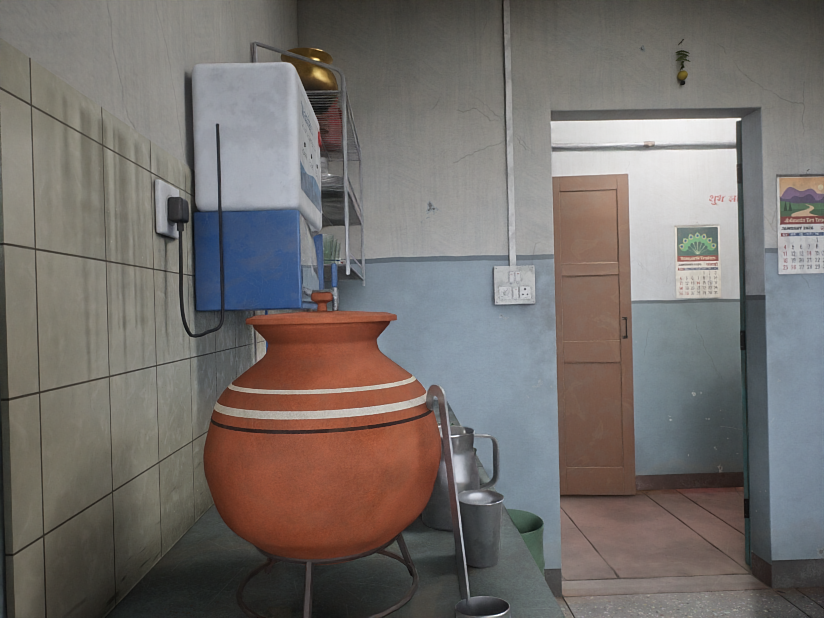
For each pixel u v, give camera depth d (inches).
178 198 37.51
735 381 154.45
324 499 25.02
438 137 97.72
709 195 154.04
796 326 99.49
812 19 99.31
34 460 23.96
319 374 27.03
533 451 98.40
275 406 25.87
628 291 148.62
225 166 43.33
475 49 97.84
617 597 97.94
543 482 98.46
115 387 30.95
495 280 96.35
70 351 26.79
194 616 29.24
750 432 104.59
